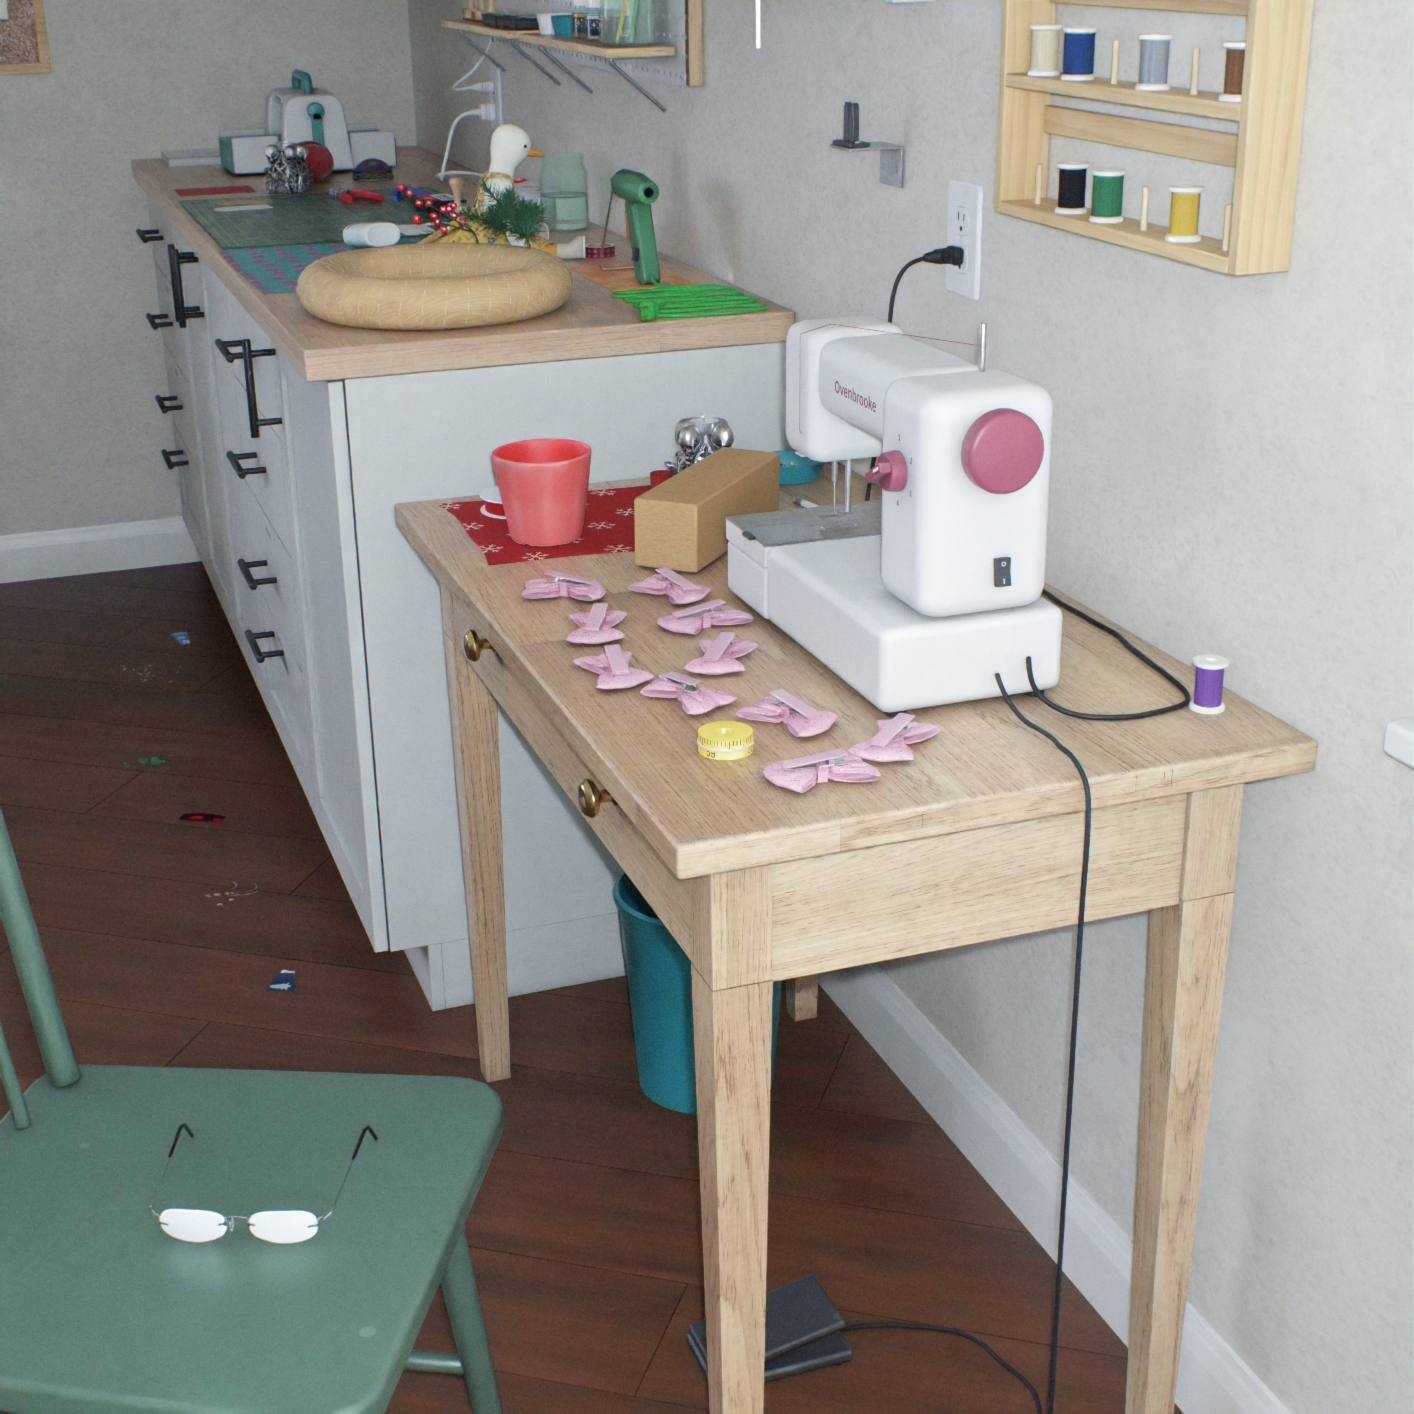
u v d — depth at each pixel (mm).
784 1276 2184
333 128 3979
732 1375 1713
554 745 1945
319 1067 2595
